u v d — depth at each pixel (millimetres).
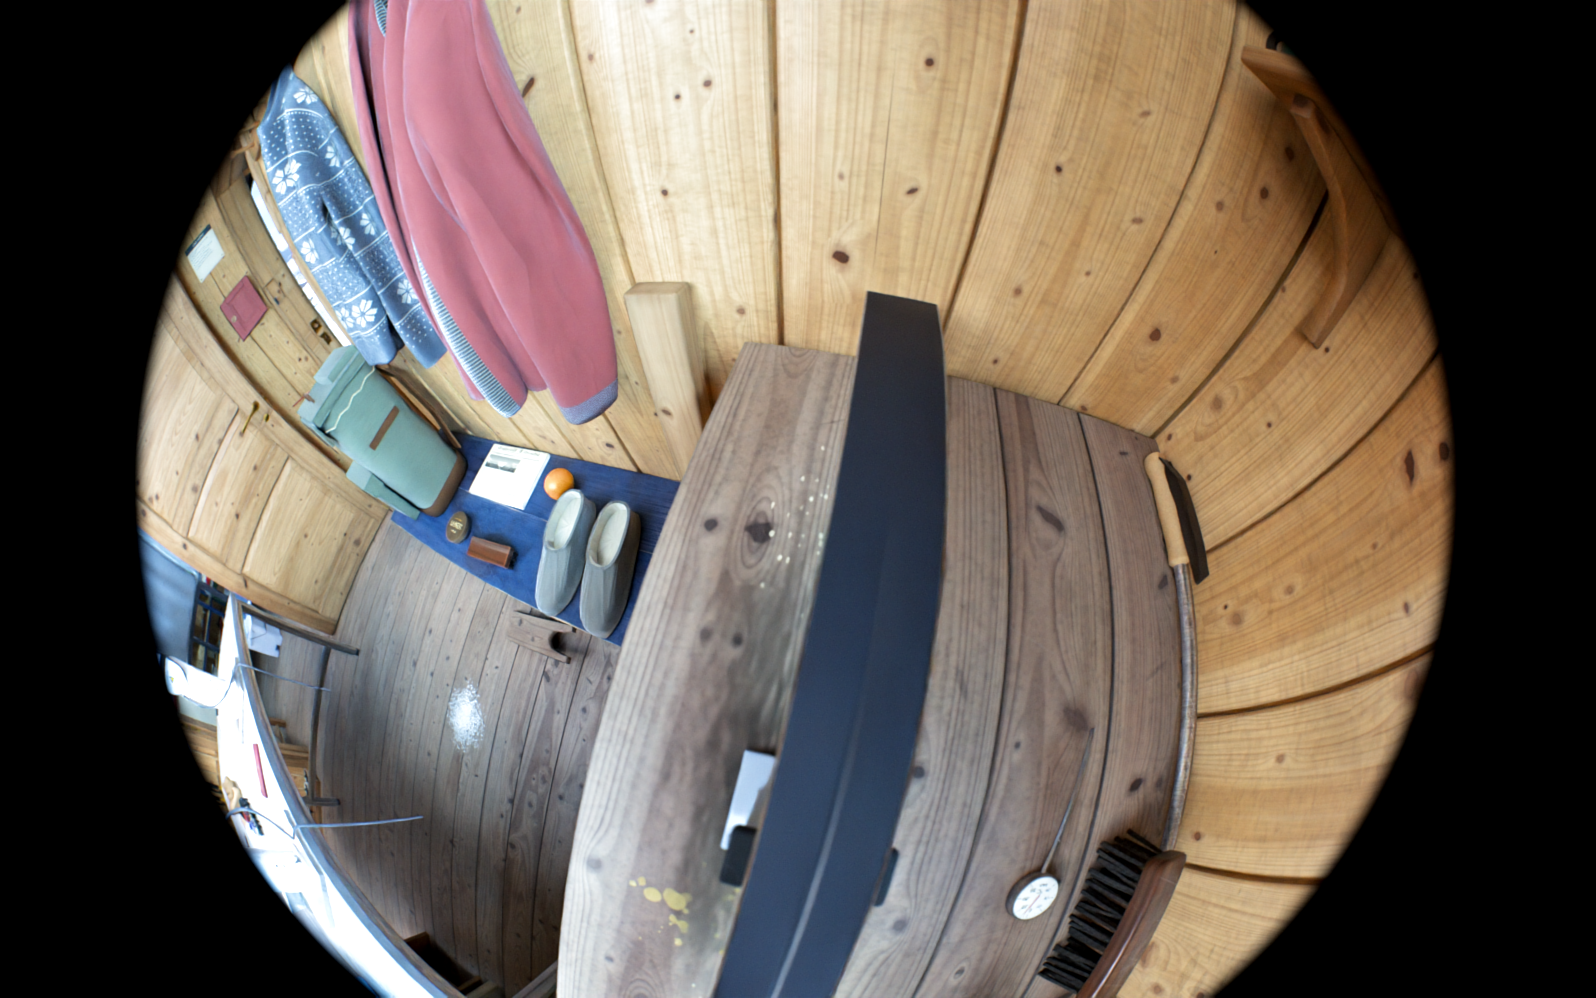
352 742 579
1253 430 177
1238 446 199
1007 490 306
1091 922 88
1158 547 269
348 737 582
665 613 255
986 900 132
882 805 112
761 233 292
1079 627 240
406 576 1058
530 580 662
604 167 239
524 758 785
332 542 854
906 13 99
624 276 354
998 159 184
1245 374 183
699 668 236
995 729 207
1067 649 232
